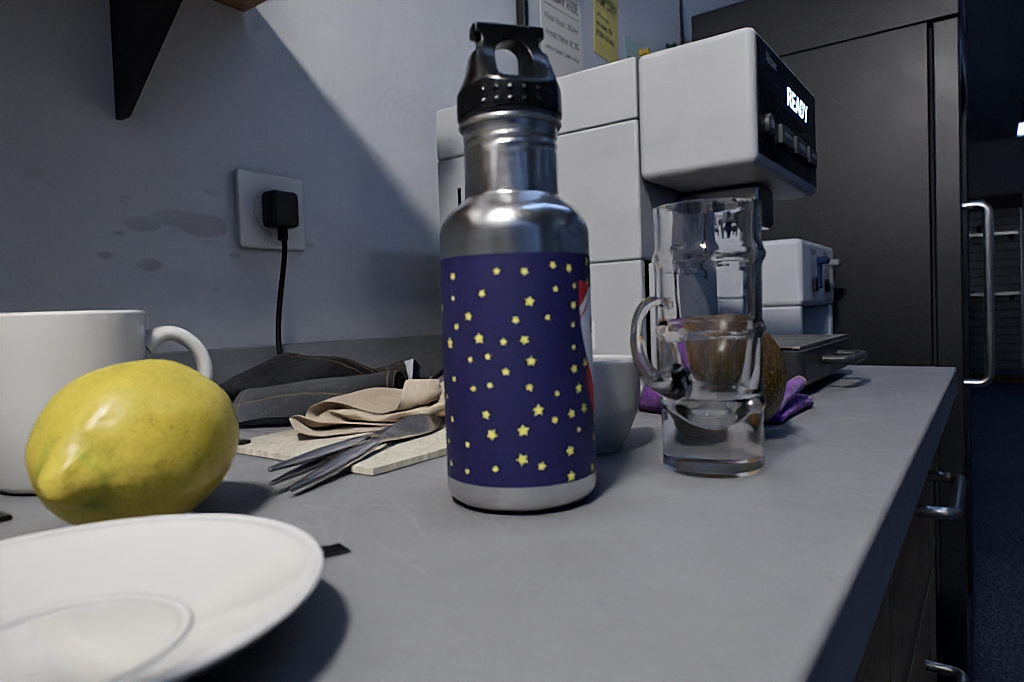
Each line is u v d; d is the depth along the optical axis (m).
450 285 0.294
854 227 1.531
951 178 1.418
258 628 0.145
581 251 0.295
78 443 0.245
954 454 1.438
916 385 0.667
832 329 1.522
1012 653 1.874
